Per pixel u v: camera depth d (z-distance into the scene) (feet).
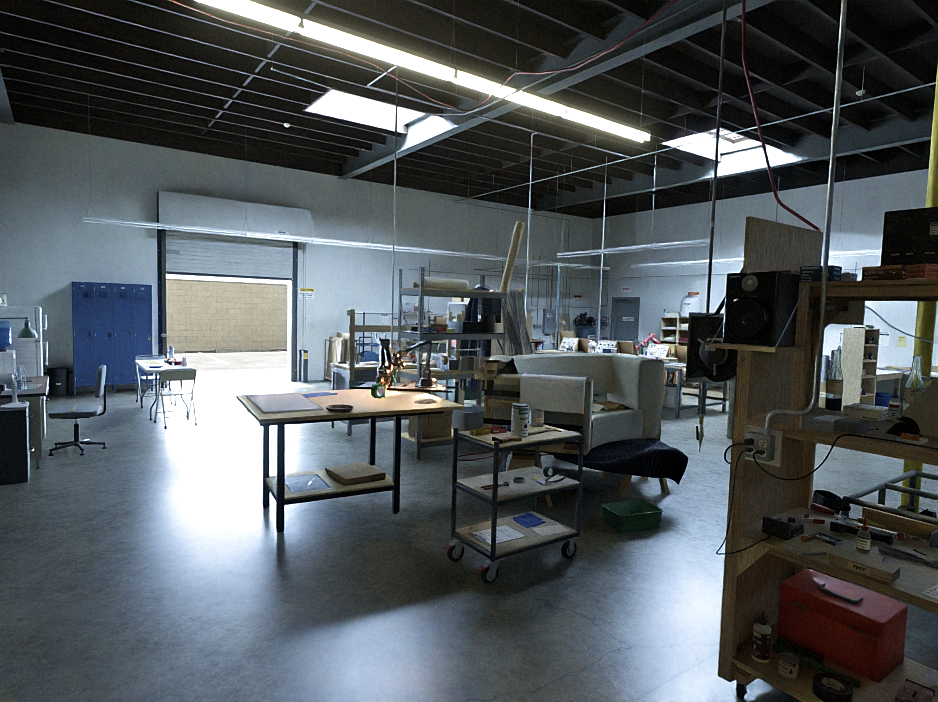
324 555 12.638
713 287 47.342
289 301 41.078
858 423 6.956
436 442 21.348
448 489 17.516
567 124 31.800
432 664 8.871
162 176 35.583
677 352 33.581
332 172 41.686
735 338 7.302
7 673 8.377
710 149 37.430
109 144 33.872
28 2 21.176
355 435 24.511
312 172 41.002
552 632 9.852
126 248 34.763
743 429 7.860
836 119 6.728
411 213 45.877
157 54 25.392
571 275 56.746
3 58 25.443
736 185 45.407
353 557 12.578
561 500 16.788
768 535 7.919
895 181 36.909
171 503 15.624
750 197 44.671
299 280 41.043
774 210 43.189
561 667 8.887
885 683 7.577
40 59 26.188
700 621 10.342
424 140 31.980
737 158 37.359
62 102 31.563
